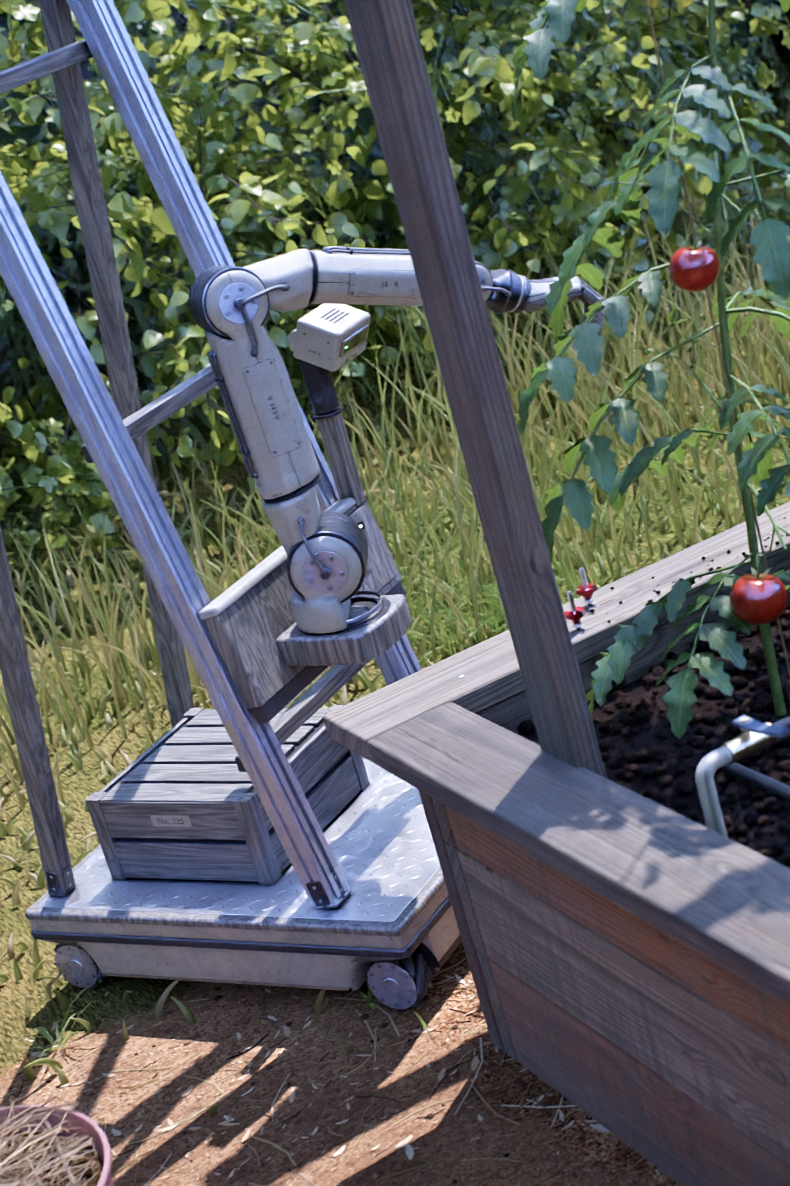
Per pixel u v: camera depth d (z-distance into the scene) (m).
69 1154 2.716
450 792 2.733
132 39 5.643
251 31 6.669
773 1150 2.537
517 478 2.561
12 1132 2.823
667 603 2.874
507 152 7.335
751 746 2.516
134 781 3.681
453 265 2.463
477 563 4.648
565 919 2.810
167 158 3.438
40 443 5.888
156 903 3.580
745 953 2.198
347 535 3.264
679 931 2.307
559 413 5.834
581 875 2.475
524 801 2.641
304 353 3.443
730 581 2.765
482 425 2.540
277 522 3.262
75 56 3.395
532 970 2.985
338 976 3.398
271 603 3.347
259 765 3.337
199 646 3.286
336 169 6.278
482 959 3.139
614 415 2.712
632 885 2.383
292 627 3.366
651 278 2.695
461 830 3.011
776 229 2.452
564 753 2.703
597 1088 2.946
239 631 3.271
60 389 3.190
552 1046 3.033
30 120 5.807
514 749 2.786
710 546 3.275
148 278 6.324
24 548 5.908
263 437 3.207
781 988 2.154
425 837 3.547
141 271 5.622
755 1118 2.546
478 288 2.484
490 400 2.522
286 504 3.234
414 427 6.414
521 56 2.738
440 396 5.839
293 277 3.177
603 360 5.916
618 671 2.919
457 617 4.671
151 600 3.877
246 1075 3.345
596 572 4.871
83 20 3.395
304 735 3.672
